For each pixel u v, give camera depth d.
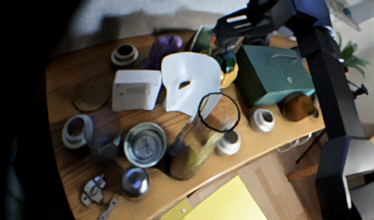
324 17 0.168
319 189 0.172
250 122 0.527
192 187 0.390
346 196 0.158
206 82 0.369
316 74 0.178
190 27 0.372
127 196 0.246
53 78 0.110
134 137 0.285
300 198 1.717
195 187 0.396
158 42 0.232
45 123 0.165
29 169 0.133
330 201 0.168
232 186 0.531
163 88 0.340
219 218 0.488
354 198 0.168
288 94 0.575
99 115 0.223
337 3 0.668
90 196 0.208
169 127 0.356
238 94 0.510
